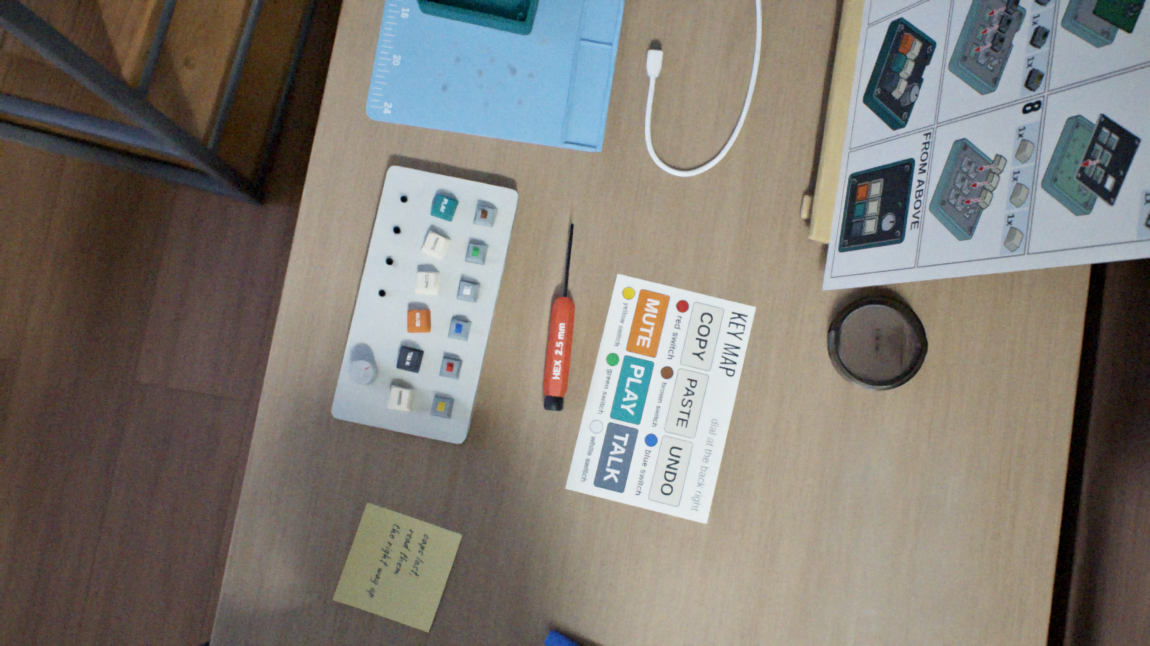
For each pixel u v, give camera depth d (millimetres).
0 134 1539
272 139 1520
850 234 710
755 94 758
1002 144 597
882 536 722
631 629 716
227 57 1311
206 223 1547
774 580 719
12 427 1515
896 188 675
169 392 1519
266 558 723
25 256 1544
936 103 656
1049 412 730
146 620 1483
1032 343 736
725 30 763
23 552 1495
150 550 1494
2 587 1490
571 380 735
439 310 730
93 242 1545
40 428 1515
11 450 1511
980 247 597
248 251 1542
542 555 722
